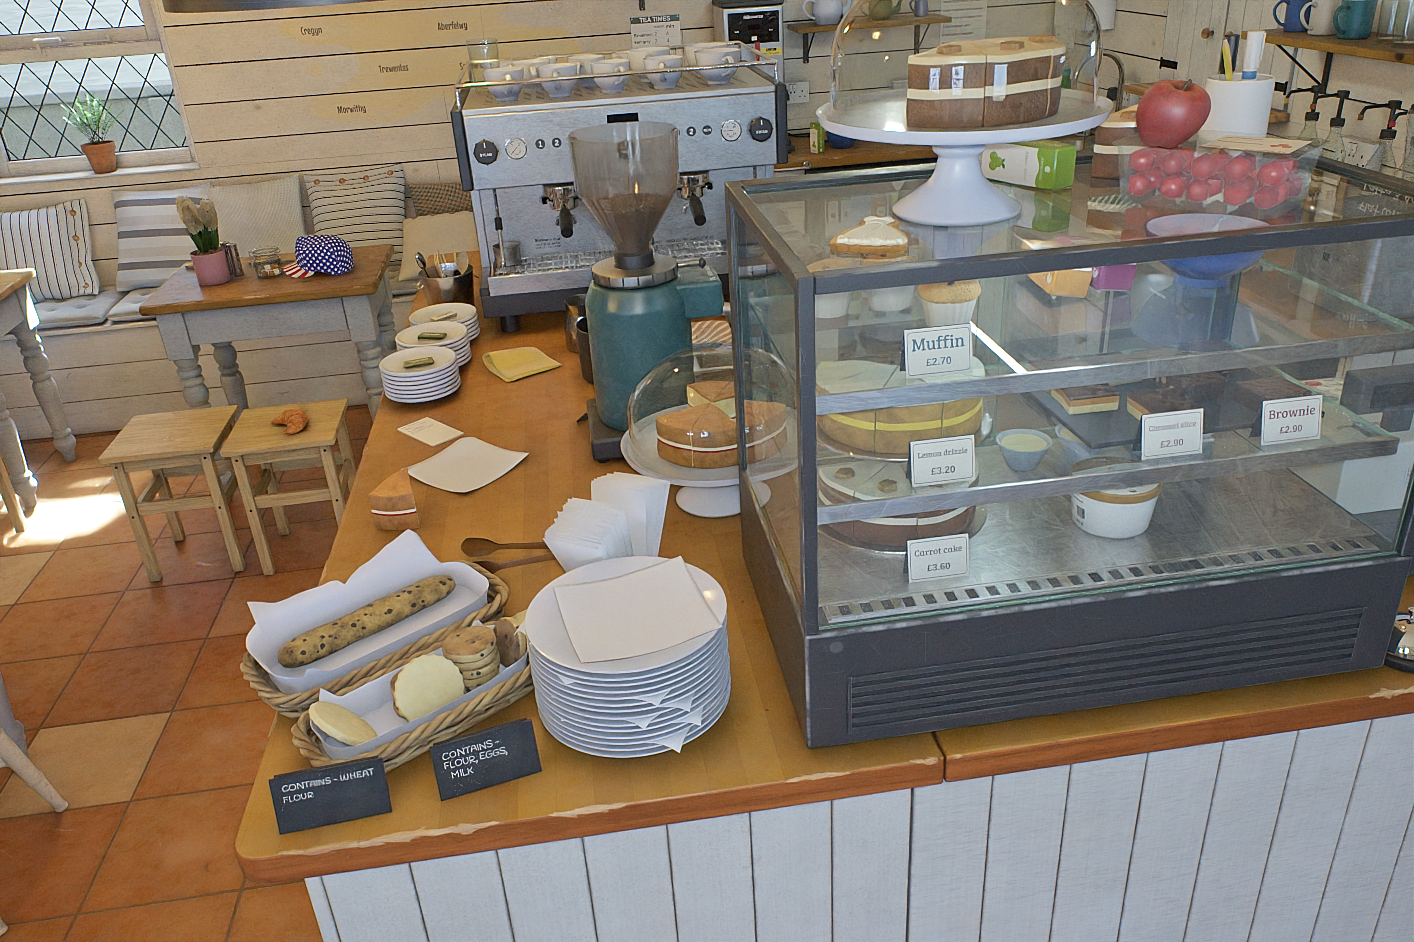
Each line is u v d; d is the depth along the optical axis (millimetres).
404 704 1267
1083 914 1439
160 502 3335
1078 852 1384
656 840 1272
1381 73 2954
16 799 2578
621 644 1222
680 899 1320
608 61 2484
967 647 1182
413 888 1252
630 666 1169
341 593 1471
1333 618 1239
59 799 2522
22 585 3468
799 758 1225
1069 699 1232
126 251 4528
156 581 3443
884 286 986
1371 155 2979
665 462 1684
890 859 1341
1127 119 1241
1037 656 1197
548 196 2486
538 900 1287
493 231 2615
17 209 4557
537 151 2394
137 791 2579
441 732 1270
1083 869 1400
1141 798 1359
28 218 4475
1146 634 1210
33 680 3004
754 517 1422
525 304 2521
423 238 4521
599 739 1212
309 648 1391
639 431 1787
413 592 1487
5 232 4444
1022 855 1372
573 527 1390
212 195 4562
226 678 2961
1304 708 1258
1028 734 1239
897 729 1219
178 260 4520
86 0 4417
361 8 4408
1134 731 1237
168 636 3160
